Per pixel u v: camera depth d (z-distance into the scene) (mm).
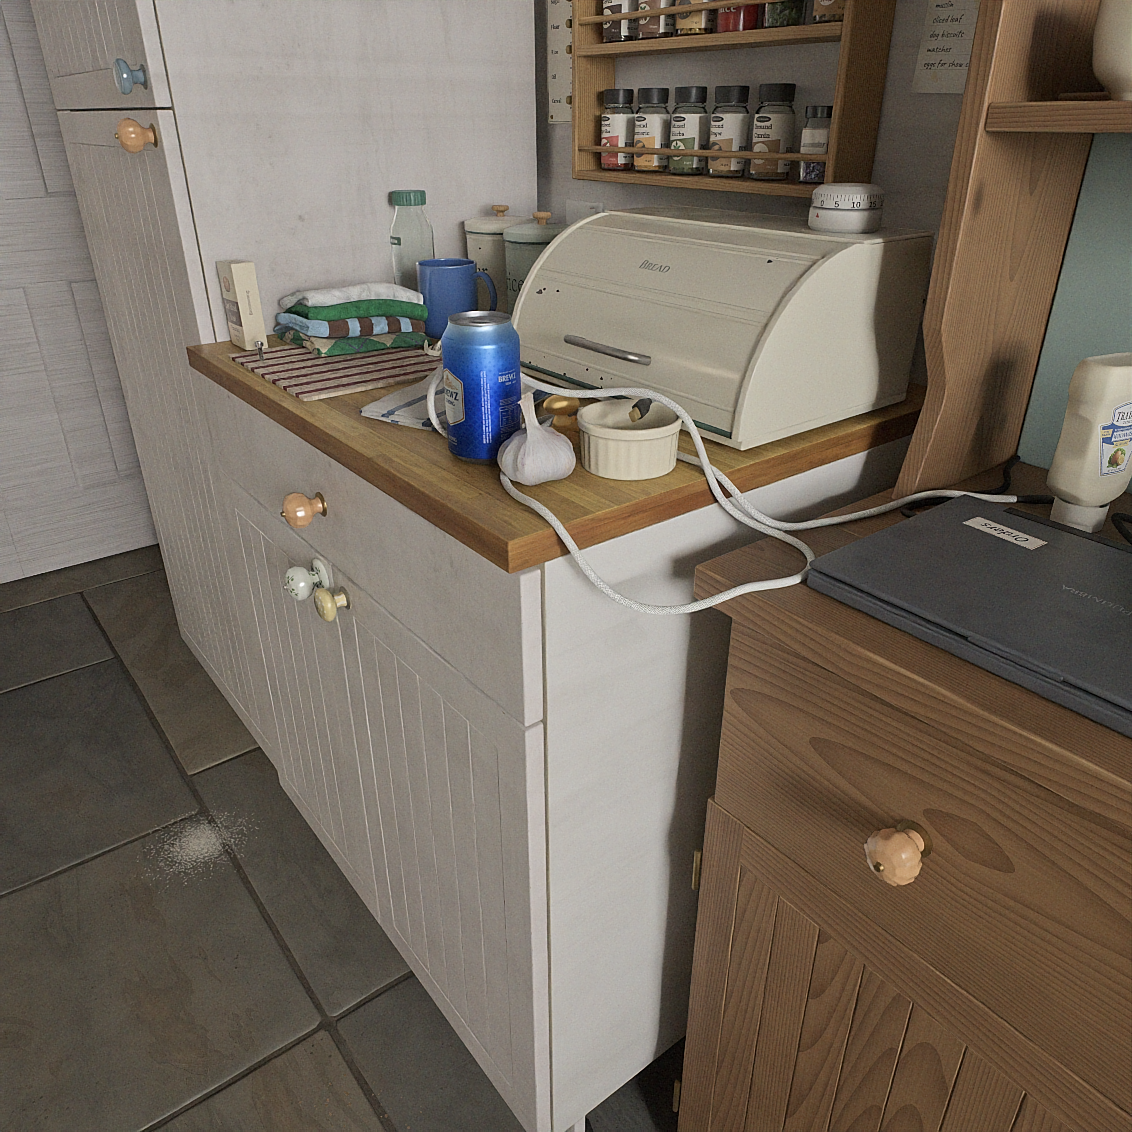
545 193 1429
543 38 1329
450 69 1251
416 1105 1179
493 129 1324
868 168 959
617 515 689
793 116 999
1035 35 672
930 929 635
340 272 1260
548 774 753
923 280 856
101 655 2163
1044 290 825
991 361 812
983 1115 646
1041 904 555
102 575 2540
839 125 908
